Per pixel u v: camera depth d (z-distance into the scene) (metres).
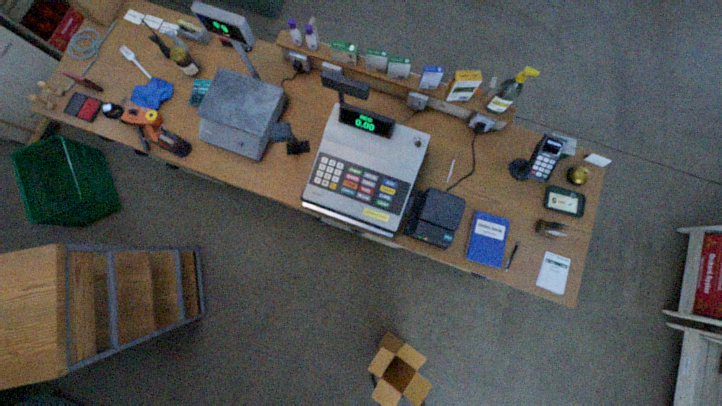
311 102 1.238
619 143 2.196
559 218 1.157
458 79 0.993
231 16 0.852
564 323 1.959
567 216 1.159
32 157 1.918
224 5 2.383
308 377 1.884
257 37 2.332
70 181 2.090
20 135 2.091
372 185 1.010
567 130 2.211
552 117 2.229
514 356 1.918
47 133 2.169
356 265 2.015
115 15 1.306
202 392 1.863
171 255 1.767
